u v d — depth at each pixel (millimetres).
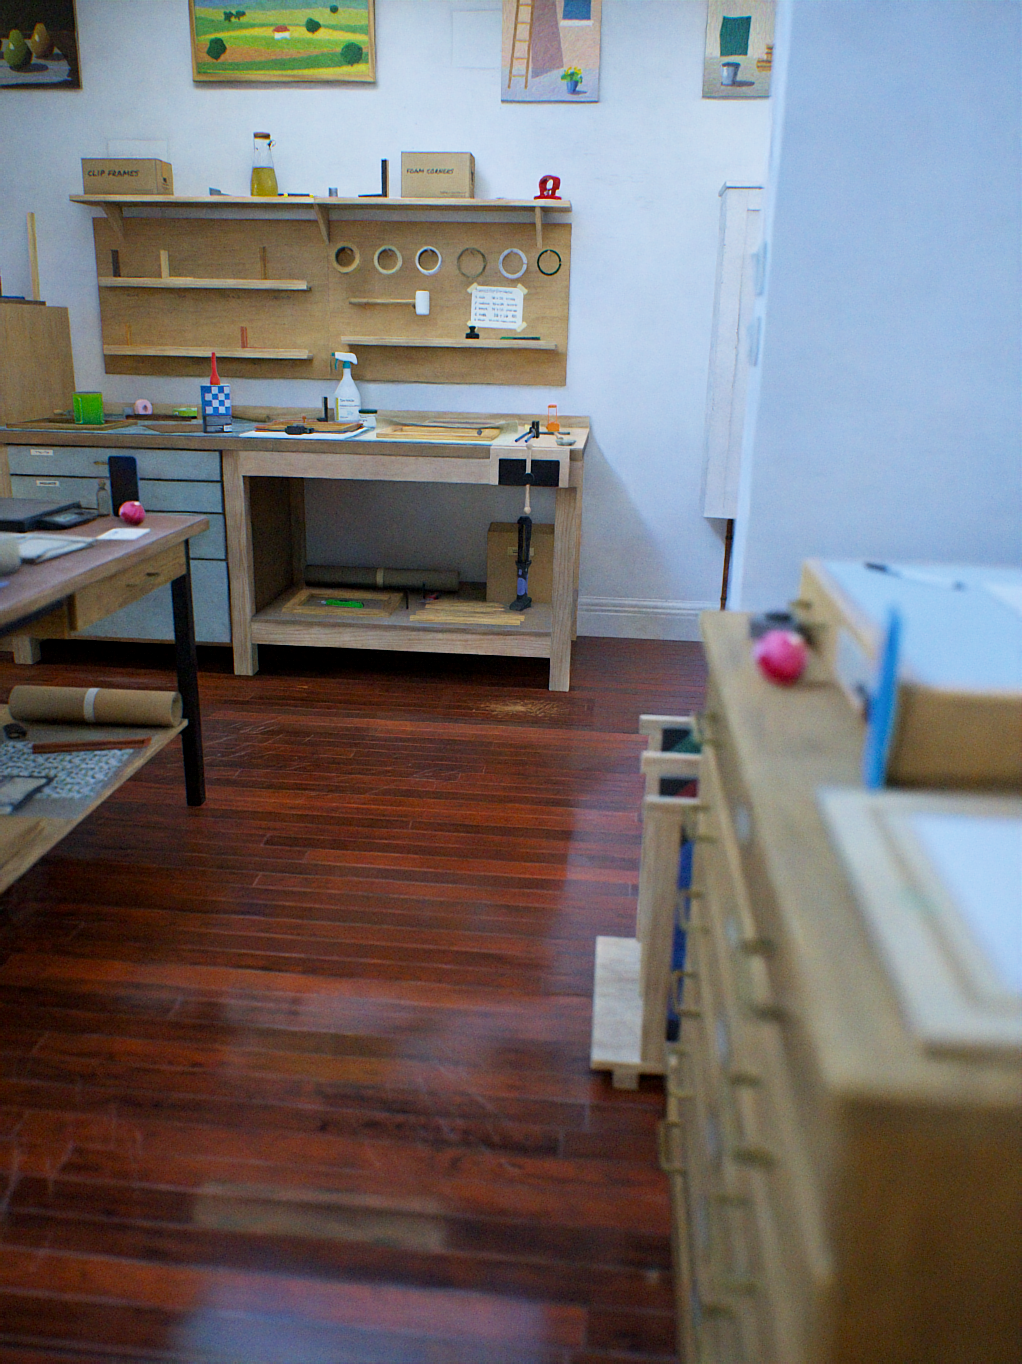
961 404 1886
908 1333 610
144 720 2742
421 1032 1993
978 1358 610
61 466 3813
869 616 1140
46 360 4279
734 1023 1076
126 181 4107
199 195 4267
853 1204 587
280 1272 1477
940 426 1900
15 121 4248
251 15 4028
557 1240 1541
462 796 3009
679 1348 1363
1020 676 946
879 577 1329
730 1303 987
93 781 2424
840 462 1935
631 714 3689
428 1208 1592
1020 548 1950
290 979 2145
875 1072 562
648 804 1693
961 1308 601
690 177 4082
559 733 3498
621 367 4312
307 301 4333
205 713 3604
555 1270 1491
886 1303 605
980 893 720
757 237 3865
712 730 1414
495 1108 1802
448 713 3658
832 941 684
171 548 2592
